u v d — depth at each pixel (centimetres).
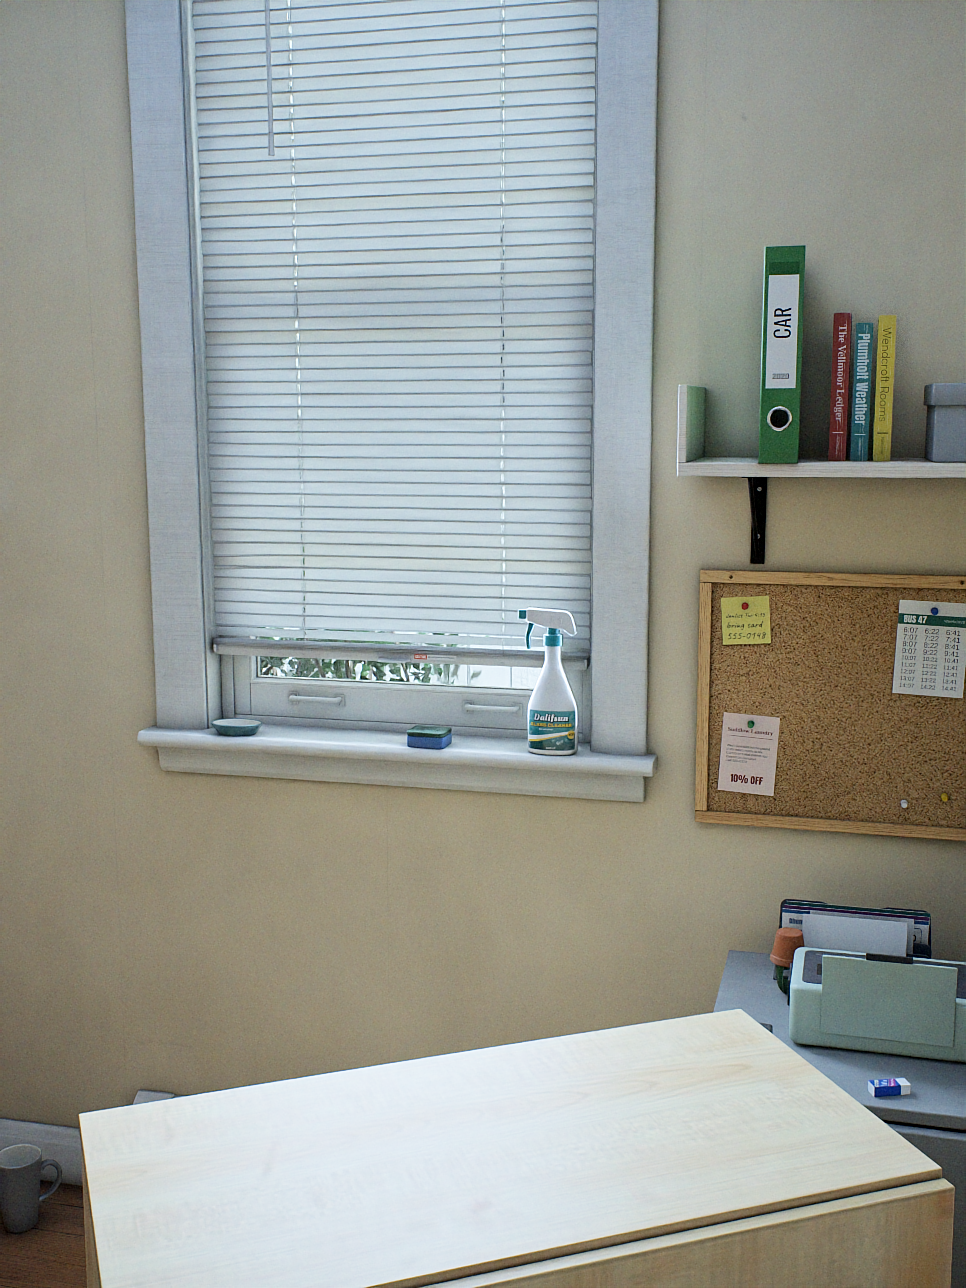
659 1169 141.4
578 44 225.3
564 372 234.2
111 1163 143.1
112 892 268.9
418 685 253.8
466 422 239.6
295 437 248.0
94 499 257.1
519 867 247.1
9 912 275.5
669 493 230.4
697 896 239.8
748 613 228.8
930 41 210.4
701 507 229.5
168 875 265.2
